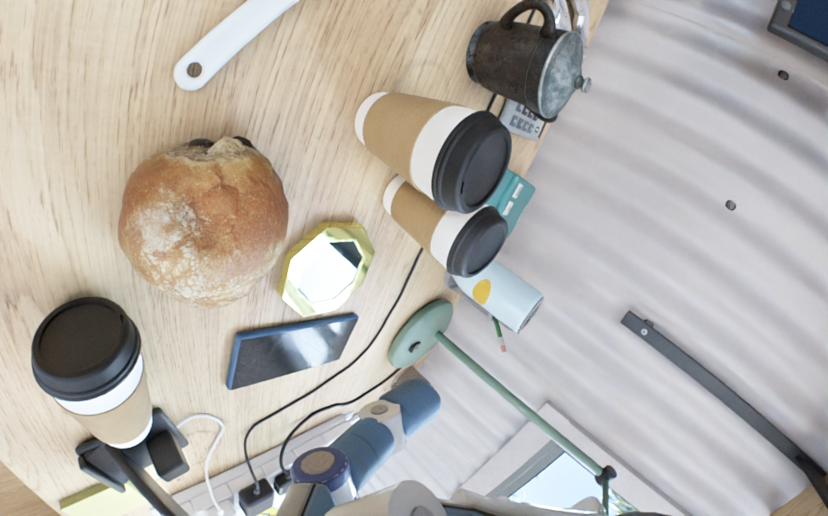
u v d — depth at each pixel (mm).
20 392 110
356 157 239
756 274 329
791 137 267
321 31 156
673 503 411
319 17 149
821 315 261
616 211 445
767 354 325
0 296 88
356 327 393
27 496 605
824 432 249
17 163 76
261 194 147
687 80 347
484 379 511
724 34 290
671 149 380
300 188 218
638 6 360
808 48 148
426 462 779
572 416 539
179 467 204
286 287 251
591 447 502
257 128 168
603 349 495
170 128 129
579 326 518
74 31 69
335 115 202
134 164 124
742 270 345
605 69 414
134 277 154
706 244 376
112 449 171
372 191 276
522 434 586
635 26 363
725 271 360
